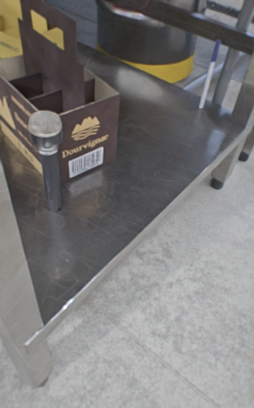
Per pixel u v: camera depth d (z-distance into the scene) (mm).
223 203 857
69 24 444
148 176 610
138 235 522
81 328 620
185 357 600
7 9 695
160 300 669
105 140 582
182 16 844
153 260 729
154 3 871
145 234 545
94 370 575
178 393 561
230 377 584
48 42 507
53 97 536
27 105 507
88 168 599
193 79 1273
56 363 577
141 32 1089
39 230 513
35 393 545
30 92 579
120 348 602
